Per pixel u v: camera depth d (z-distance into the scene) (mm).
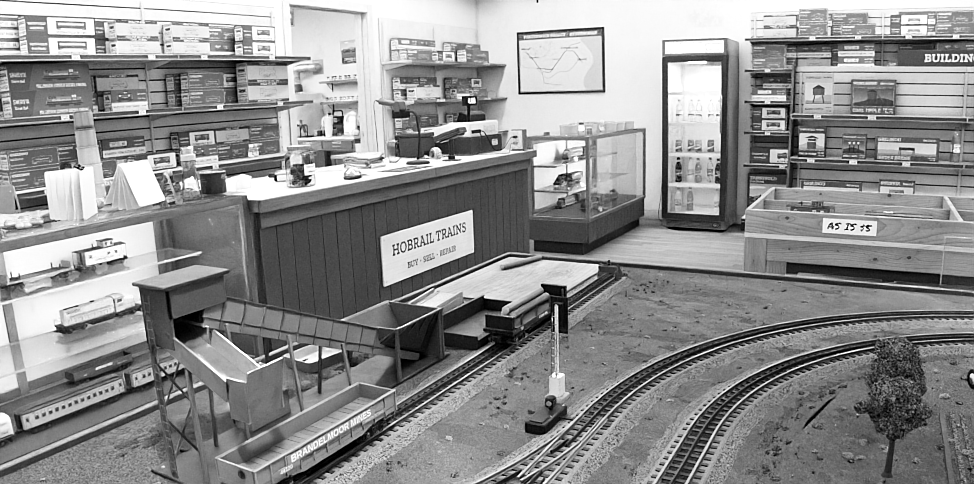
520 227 4666
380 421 976
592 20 7317
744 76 6706
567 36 7477
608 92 7403
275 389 813
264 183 3245
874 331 1343
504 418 1051
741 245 6020
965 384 1031
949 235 2430
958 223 2407
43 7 3769
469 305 1536
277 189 2982
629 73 7252
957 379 1051
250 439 839
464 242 4051
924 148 4459
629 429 997
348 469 900
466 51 7329
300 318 1015
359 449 943
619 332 1415
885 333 1329
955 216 2525
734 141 6684
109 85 4092
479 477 886
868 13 6028
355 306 3280
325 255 3077
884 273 4707
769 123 6415
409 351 1287
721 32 6720
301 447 828
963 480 761
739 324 1429
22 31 3516
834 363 1173
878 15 5990
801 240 2701
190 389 827
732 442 934
